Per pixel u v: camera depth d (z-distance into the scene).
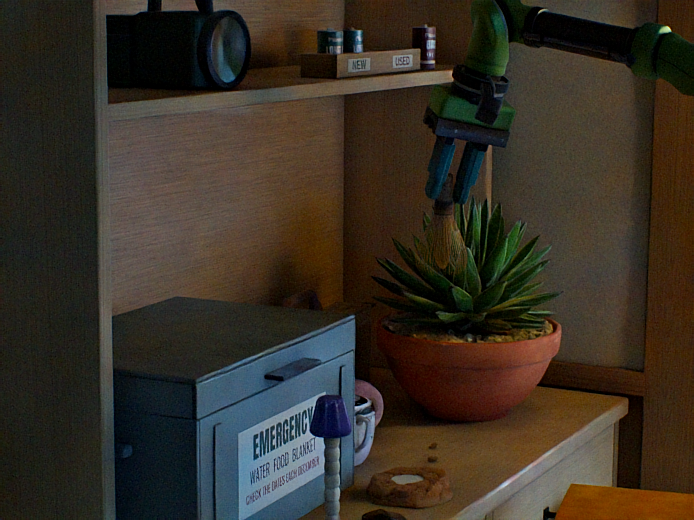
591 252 2.484
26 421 1.701
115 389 1.693
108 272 1.640
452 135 1.918
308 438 1.887
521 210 2.529
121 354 1.755
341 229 2.617
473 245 2.299
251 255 2.373
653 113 2.397
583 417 2.337
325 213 2.564
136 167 2.098
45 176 1.641
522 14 1.862
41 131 1.636
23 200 1.659
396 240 2.357
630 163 2.434
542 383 2.543
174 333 1.862
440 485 1.958
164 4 2.123
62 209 1.637
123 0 2.043
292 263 2.484
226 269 2.315
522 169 2.518
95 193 1.615
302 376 1.862
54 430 1.684
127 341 1.819
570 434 2.248
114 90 1.831
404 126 2.544
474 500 1.956
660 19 2.369
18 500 1.722
